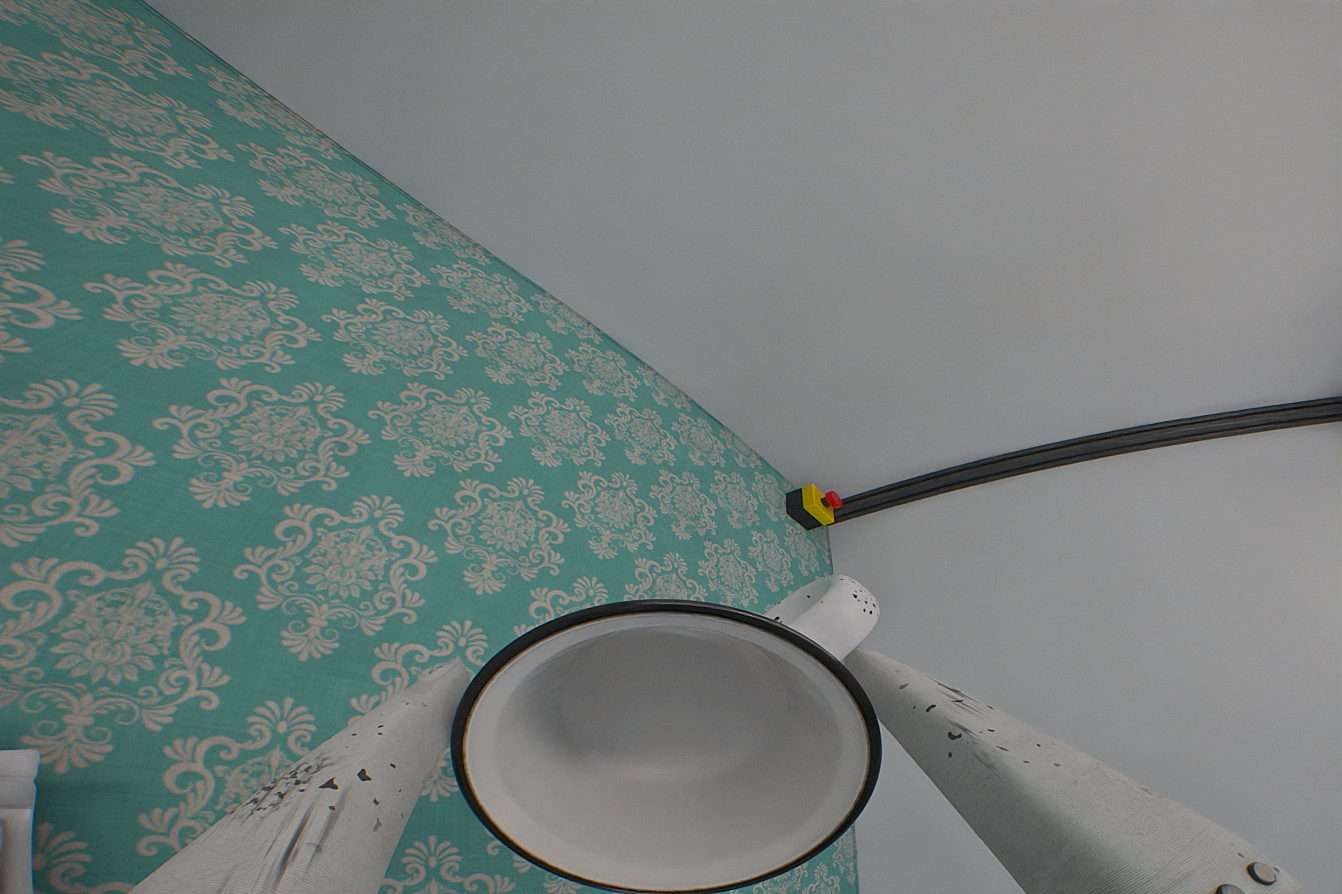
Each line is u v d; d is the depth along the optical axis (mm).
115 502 67
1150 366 387
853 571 766
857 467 688
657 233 230
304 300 107
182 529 94
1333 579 364
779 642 87
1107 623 527
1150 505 523
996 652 598
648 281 293
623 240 232
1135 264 233
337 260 110
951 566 671
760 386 491
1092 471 583
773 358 438
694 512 468
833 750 110
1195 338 317
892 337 400
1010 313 342
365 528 179
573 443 325
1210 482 476
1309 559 385
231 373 92
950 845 550
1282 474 412
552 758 118
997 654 597
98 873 54
